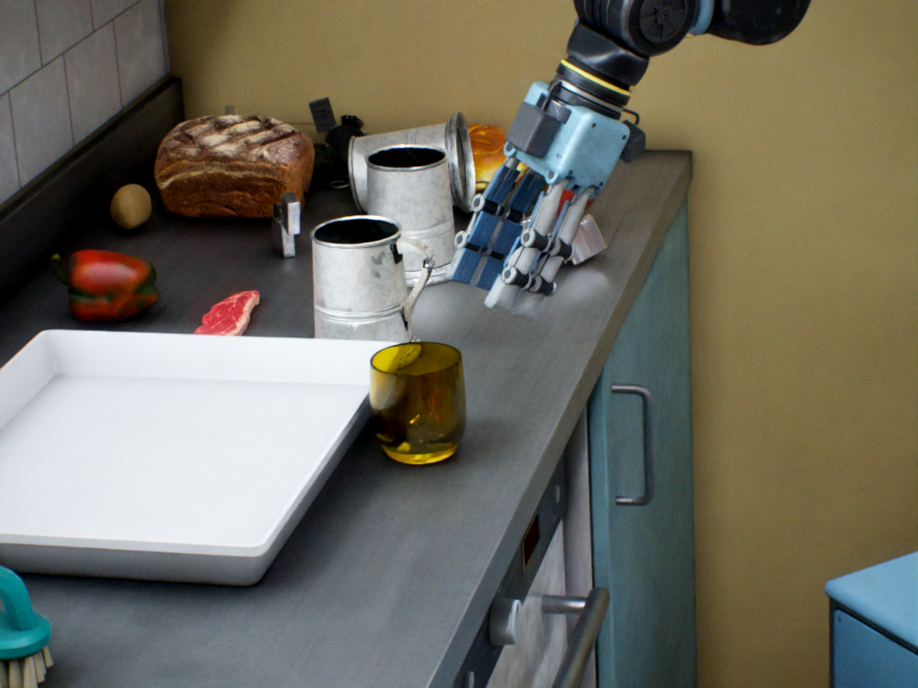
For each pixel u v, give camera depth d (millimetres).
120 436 2150
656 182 2761
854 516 2995
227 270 2558
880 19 2774
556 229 2032
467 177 2726
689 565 3005
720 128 2861
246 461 2085
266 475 2056
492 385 2225
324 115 2887
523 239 2014
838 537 3010
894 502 2977
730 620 3083
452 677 1783
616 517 2480
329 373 2241
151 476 2066
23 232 2540
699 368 2973
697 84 2849
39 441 2149
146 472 2075
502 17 2874
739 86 2839
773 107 2838
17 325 2437
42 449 2132
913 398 2925
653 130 2881
